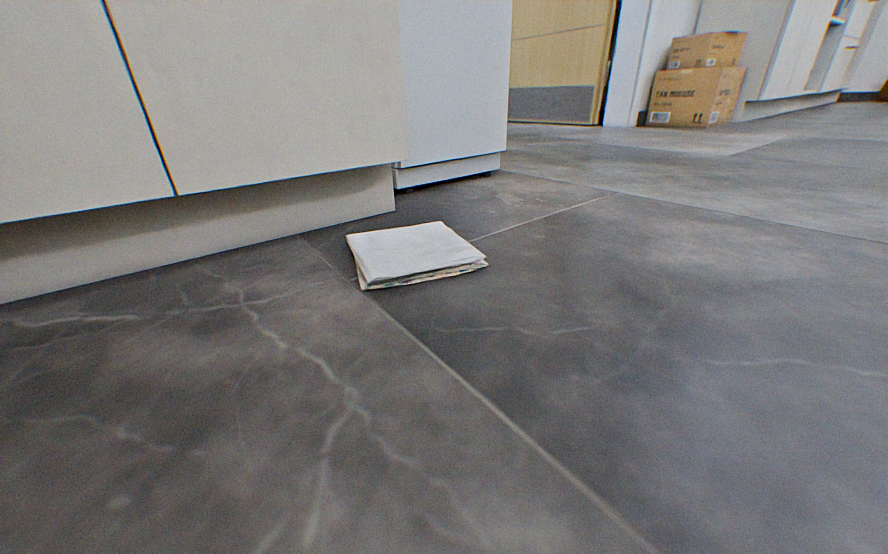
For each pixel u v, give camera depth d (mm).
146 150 395
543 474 209
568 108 2019
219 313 380
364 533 185
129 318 378
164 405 268
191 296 416
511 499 197
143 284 448
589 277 421
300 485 209
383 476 212
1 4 307
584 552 174
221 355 318
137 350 329
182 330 355
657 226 561
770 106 2053
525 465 215
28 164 348
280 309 383
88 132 364
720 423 236
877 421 233
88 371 305
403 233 526
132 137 385
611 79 1814
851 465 207
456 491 202
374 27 491
